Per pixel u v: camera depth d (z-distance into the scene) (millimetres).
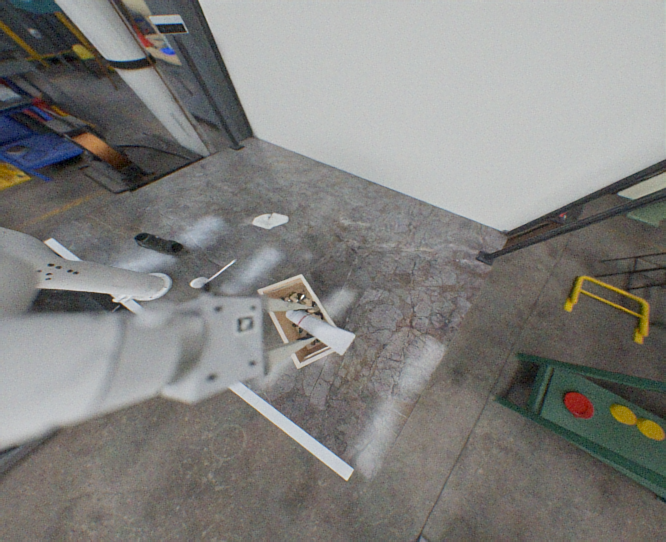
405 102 519
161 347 107
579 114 384
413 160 655
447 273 629
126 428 1050
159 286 555
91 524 883
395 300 579
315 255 649
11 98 1566
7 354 70
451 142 547
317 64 547
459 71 417
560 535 907
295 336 463
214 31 616
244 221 712
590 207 2011
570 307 1456
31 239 355
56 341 81
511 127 454
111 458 991
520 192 570
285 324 444
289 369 482
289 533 887
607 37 303
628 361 1289
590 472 1016
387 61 464
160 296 563
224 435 1048
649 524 932
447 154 581
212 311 149
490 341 1326
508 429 1095
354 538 885
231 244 661
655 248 1767
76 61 3529
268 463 999
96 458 990
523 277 1580
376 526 905
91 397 84
